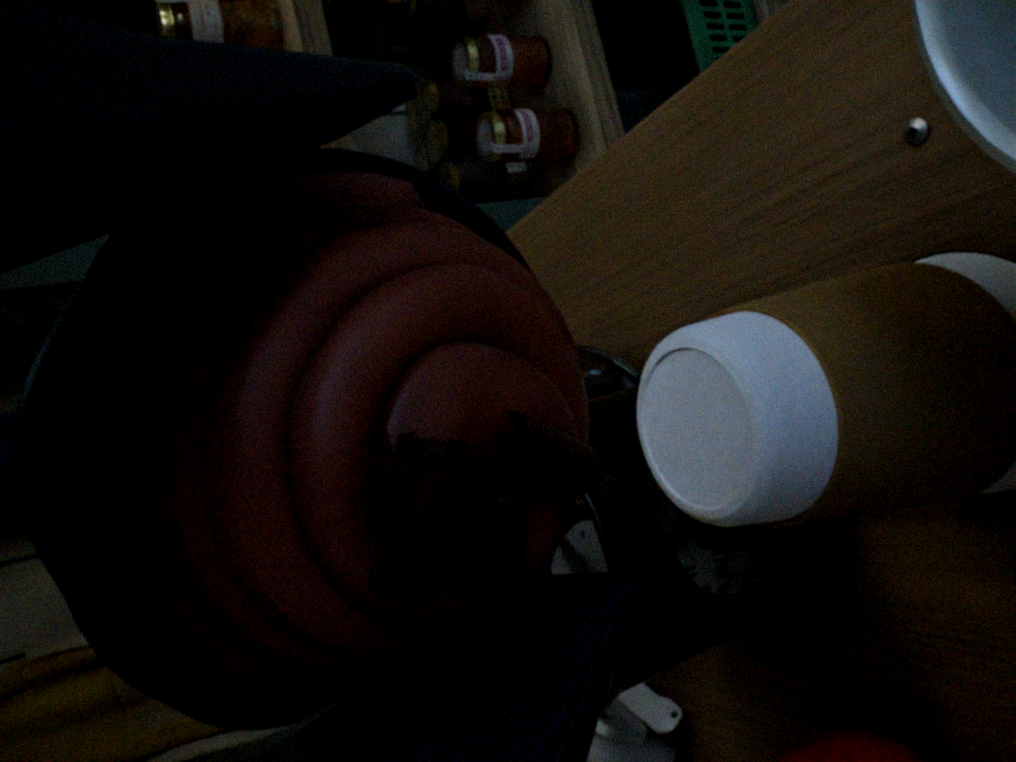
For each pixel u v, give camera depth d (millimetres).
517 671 76
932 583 230
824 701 280
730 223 278
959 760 233
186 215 69
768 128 255
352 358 59
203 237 69
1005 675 215
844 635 265
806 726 291
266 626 65
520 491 66
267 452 59
